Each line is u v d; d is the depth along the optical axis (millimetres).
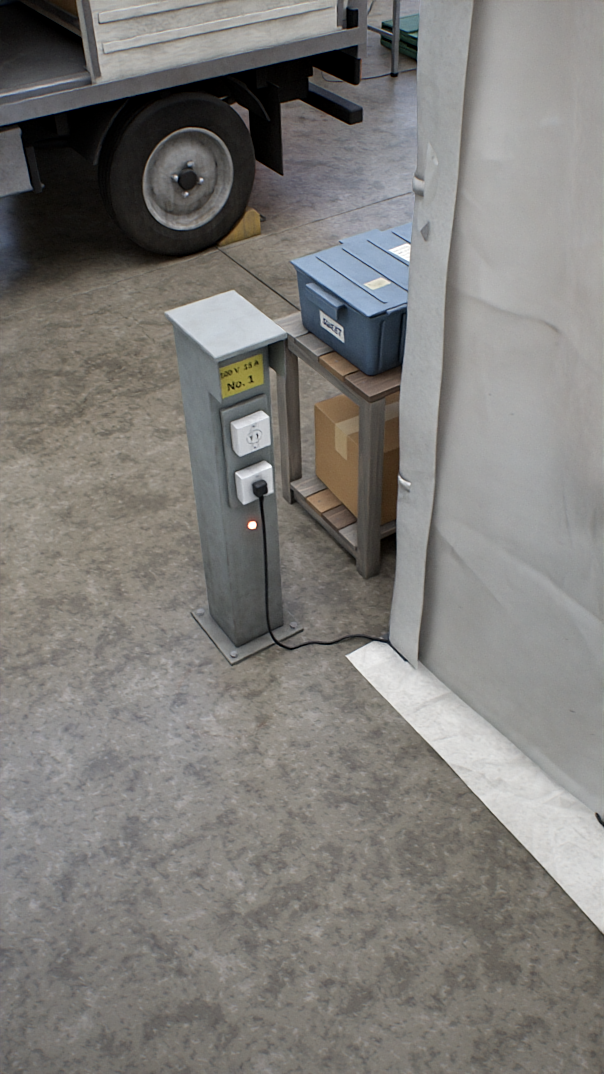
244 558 1941
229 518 1854
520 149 1284
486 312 1443
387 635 2112
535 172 1293
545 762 1845
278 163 3460
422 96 1345
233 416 1705
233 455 1756
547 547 1587
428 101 1338
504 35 1218
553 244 1333
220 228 3457
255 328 1623
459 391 1576
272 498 1889
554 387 1448
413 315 1555
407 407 1671
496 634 1805
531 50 1215
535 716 1824
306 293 1982
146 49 2925
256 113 3367
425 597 1931
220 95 3495
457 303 1479
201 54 3025
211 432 1722
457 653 1933
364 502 2102
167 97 3108
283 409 2269
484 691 1917
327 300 1922
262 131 3470
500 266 1386
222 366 1642
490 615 1792
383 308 1868
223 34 3028
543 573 1625
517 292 1398
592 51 1111
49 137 3247
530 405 1495
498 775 1845
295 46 3174
